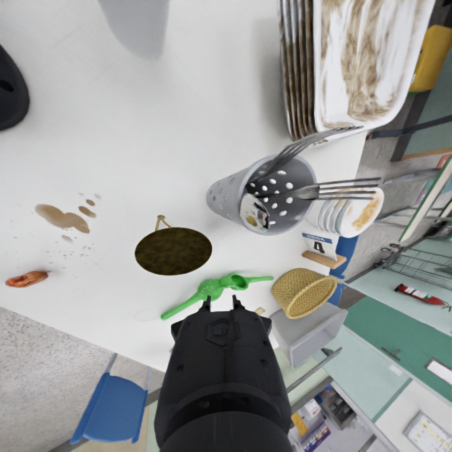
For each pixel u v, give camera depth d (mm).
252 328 144
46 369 946
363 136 310
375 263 2877
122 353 323
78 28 119
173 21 137
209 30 149
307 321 494
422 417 1187
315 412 1408
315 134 74
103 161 163
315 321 487
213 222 259
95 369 1129
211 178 221
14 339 775
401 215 1933
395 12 164
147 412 1505
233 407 79
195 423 67
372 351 1655
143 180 186
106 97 142
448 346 1579
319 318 494
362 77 196
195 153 196
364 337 1799
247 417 68
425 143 1213
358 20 162
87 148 153
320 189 140
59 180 156
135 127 160
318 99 154
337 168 324
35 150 139
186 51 149
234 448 58
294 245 399
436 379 1371
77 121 142
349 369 1545
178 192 211
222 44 157
